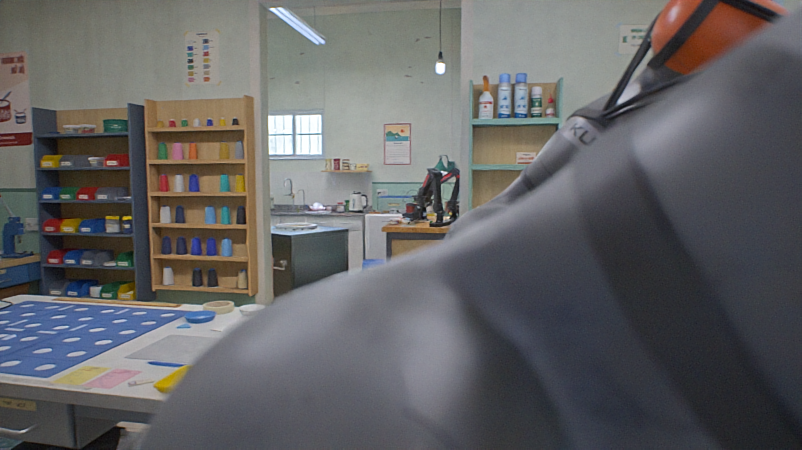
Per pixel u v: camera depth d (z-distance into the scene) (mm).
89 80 3002
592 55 2498
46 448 1666
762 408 132
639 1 2436
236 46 2818
